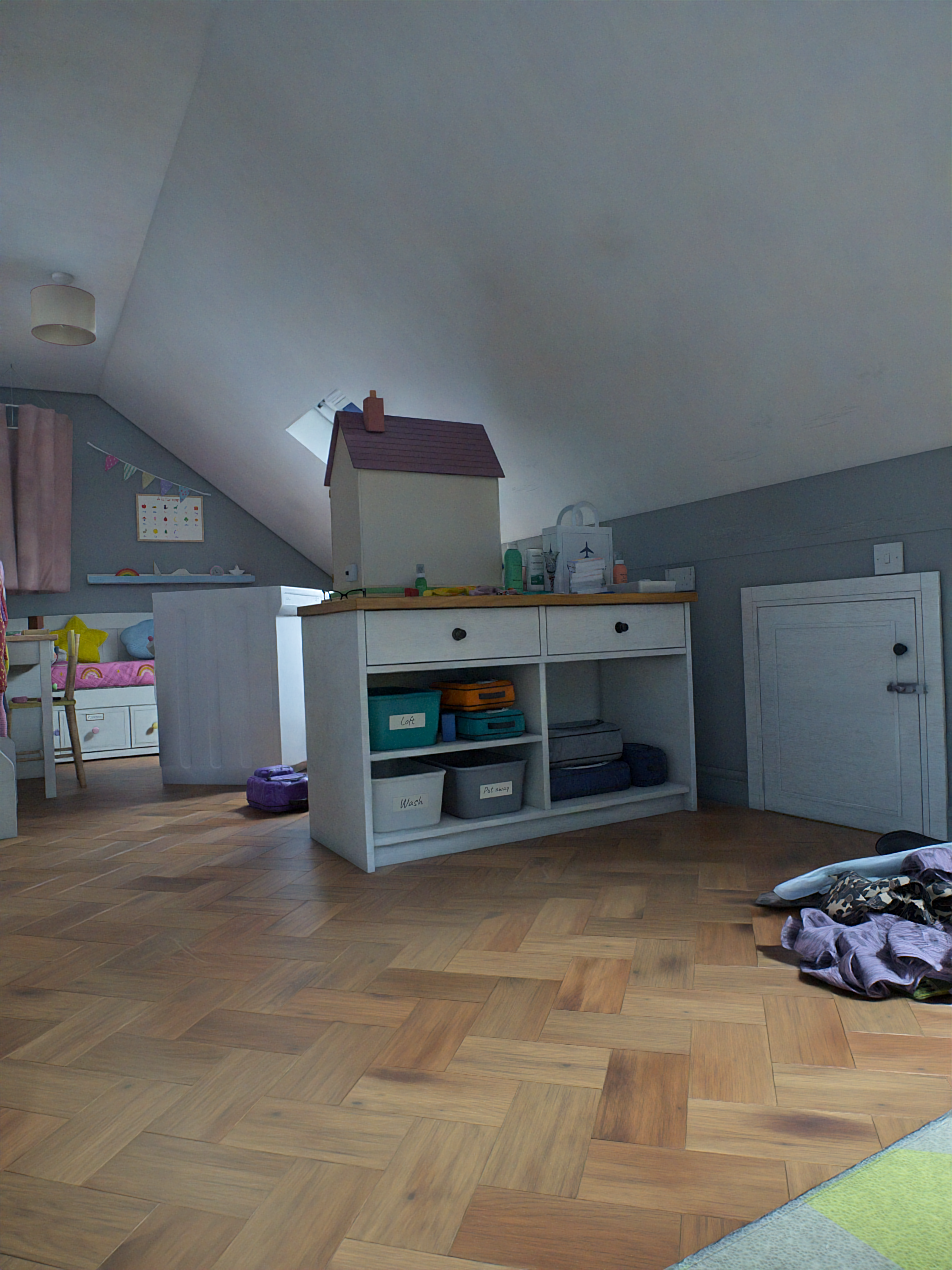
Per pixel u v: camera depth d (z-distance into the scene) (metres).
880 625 2.346
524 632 2.477
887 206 1.711
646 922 1.759
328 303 3.140
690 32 1.619
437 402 3.346
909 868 1.537
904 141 1.583
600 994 1.420
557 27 1.752
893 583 2.309
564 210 2.174
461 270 2.589
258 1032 1.327
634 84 1.774
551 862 2.249
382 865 2.280
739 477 2.745
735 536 2.834
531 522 3.817
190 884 2.168
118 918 1.912
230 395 4.377
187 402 4.790
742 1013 1.324
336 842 2.427
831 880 1.675
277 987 1.500
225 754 3.684
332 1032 1.319
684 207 1.975
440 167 2.268
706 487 2.889
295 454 4.608
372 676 2.757
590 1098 1.101
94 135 2.707
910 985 1.329
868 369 2.096
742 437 2.570
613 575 3.020
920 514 2.245
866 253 1.828
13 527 4.623
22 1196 0.932
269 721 3.640
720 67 1.647
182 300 3.737
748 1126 1.020
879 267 1.840
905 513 2.284
